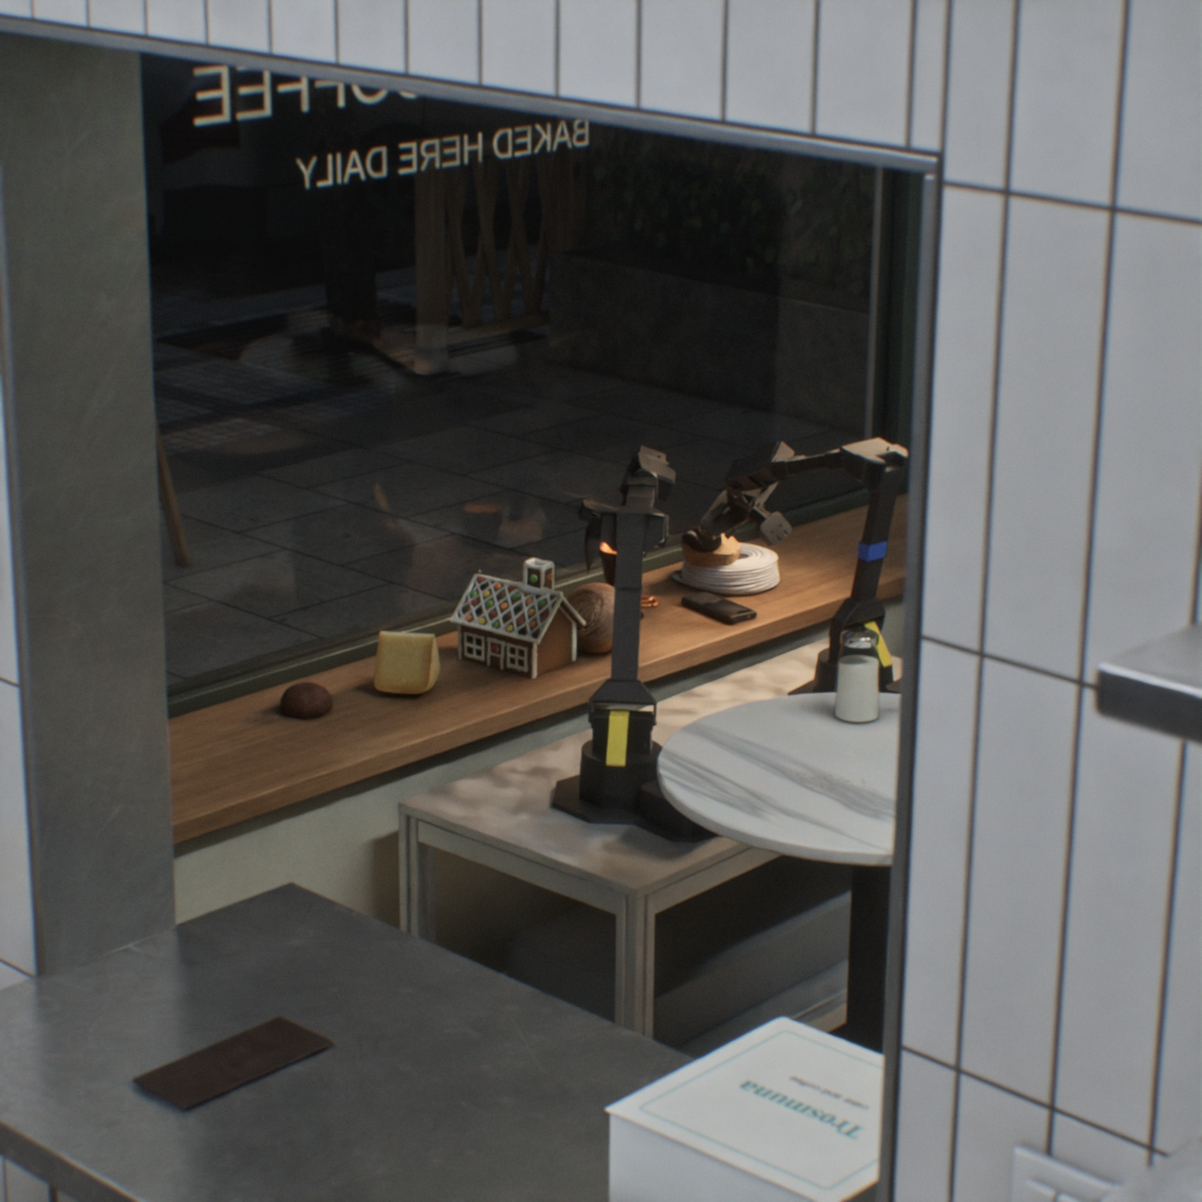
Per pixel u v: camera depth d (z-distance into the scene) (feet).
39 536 8.533
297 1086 8.275
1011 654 5.999
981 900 6.212
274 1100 8.193
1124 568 5.747
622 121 6.411
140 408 8.697
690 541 16.569
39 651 8.633
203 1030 8.609
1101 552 5.778
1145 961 5.937
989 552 5.982
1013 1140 6.306
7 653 8.705
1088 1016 6.077
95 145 8.352
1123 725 5.838
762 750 12.975
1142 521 5.691
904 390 18.545
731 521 16.200
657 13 6.278
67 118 8.259
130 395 8.658
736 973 14.483
